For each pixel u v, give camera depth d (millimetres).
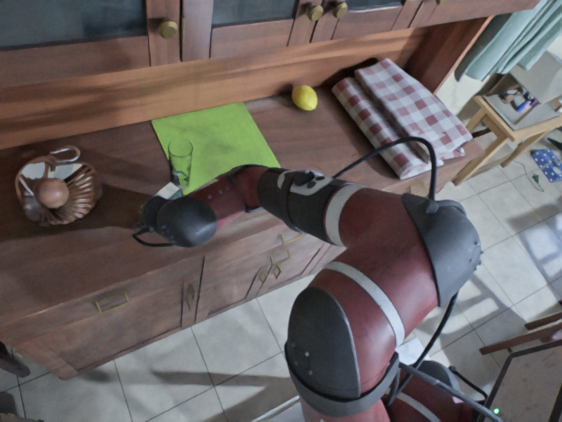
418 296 367
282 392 1707
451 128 1300
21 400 1496
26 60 599
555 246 2491
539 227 2544
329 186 550
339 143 1308
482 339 2048
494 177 2691
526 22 1337
